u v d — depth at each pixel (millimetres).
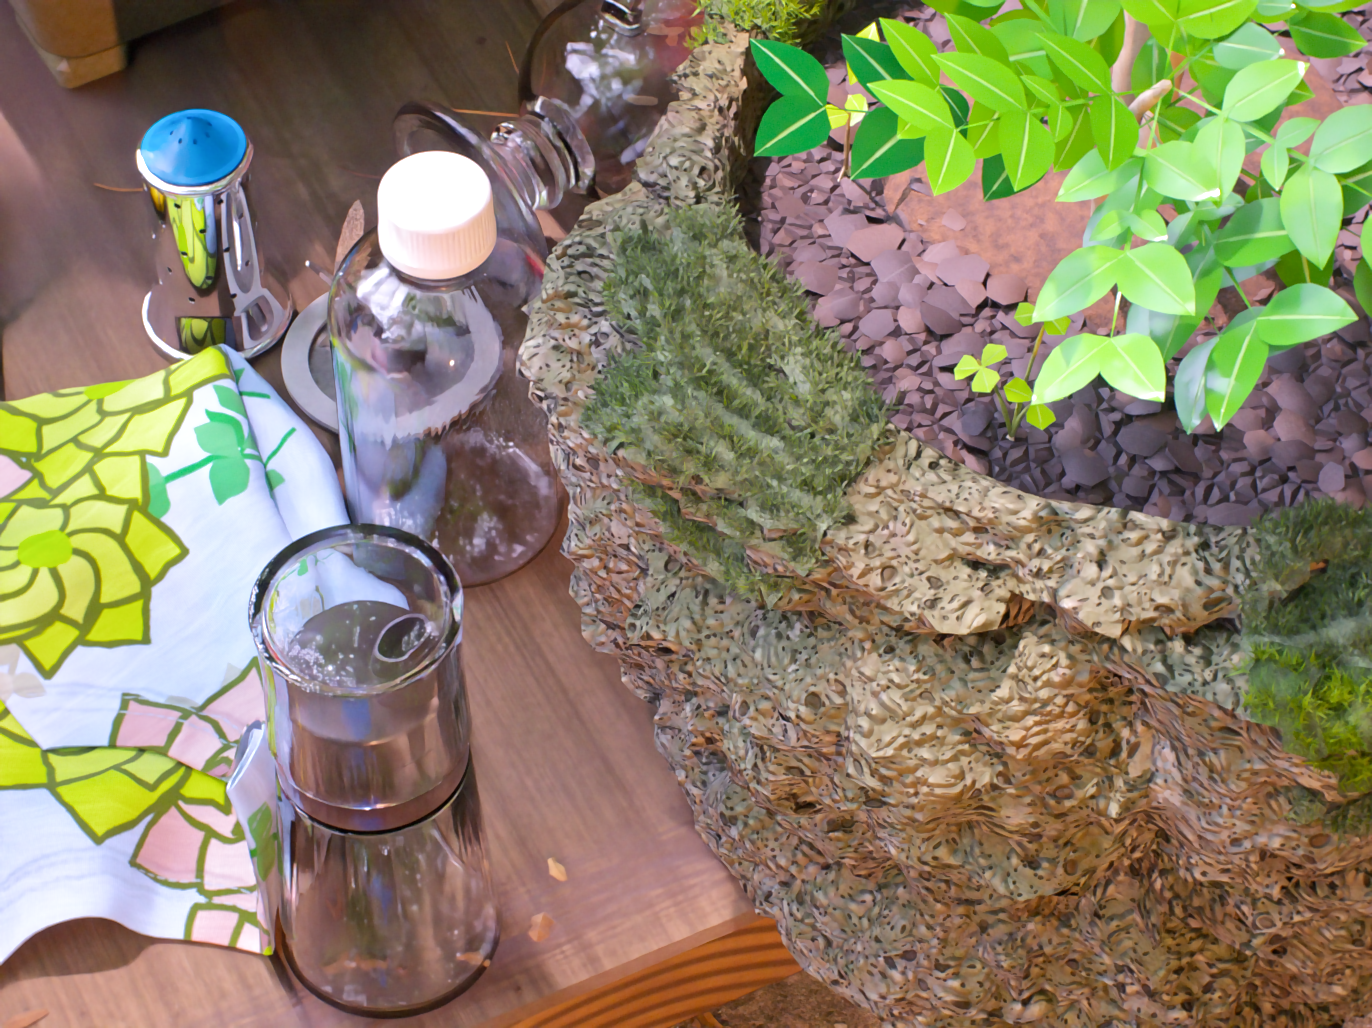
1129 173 687
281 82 1136
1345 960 814
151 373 1059
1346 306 662
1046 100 676
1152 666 737
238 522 995
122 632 984
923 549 759
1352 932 791
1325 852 748
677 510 794
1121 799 761
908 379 810
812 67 755
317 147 1118
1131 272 678
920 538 760
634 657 963
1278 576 738
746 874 941
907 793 765
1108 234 684
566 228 1096
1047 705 756
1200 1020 882
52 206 1102
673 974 942
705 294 791
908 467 767
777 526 763
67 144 1119
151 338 1063
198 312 1049
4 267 1086
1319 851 748
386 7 1158
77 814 939
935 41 882
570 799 964
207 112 1026
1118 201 709
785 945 934
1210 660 737
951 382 808
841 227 839
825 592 772
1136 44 822
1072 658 755
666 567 828
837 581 764
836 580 764
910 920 874
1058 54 683
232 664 979
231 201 1018
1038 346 784
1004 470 797
